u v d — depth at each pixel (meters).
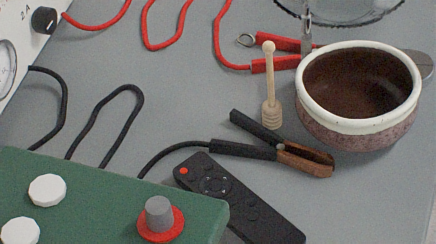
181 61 1.040
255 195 0.885
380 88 0.972
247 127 0.956
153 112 0.990
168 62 1.040
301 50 0.962
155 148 0.956
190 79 1.020
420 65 0.988
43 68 1.013
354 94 0.971
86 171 0.678
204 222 0.640
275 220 0.864
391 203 0.890
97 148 0.961
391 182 0.906
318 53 0.946
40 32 1.005
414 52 1.001
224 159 0.940
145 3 1.111
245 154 0.934
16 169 0.683
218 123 0.974
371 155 0.931
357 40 0.954
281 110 0.953
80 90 1.020
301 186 0.910
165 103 0.998
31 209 0.657
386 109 0.953
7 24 0.954
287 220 0.863
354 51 0.960
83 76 1.034
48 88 1.025
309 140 0.950
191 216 0.644
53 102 1.010
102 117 0.990
